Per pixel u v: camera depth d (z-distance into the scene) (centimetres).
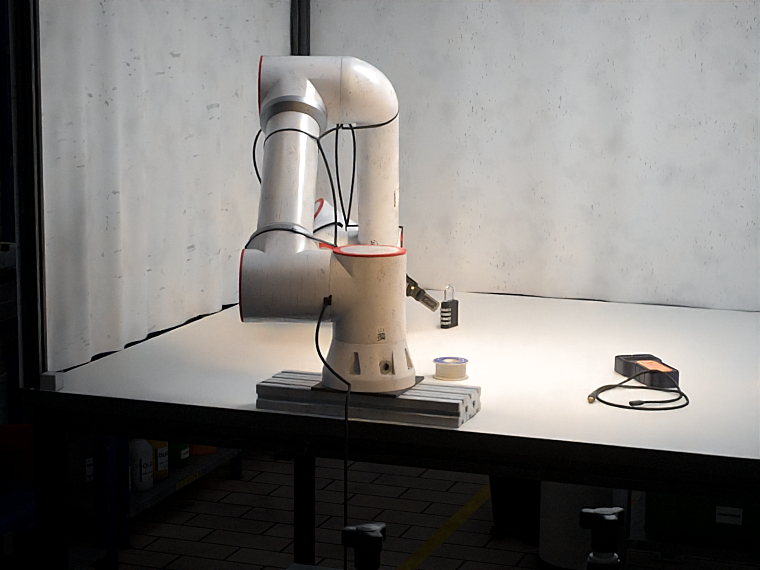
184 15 331.7
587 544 457.0
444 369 290.0
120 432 277.1
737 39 351.8
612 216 366.7
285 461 574.2
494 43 370.5
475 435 255.3
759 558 394.2
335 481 550.7
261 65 286.5
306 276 259.8
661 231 364.6
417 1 374.5
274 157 276.4
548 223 371.9
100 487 420.3
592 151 367.2
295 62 286.9
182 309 338.5
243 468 565.1
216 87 346.1
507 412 267.7
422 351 314.3
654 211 364.2
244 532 496.6
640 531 410.1
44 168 285.5
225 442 270.9
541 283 374.7
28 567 399.8
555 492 458.7
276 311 261.2
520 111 371.2
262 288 259.7
